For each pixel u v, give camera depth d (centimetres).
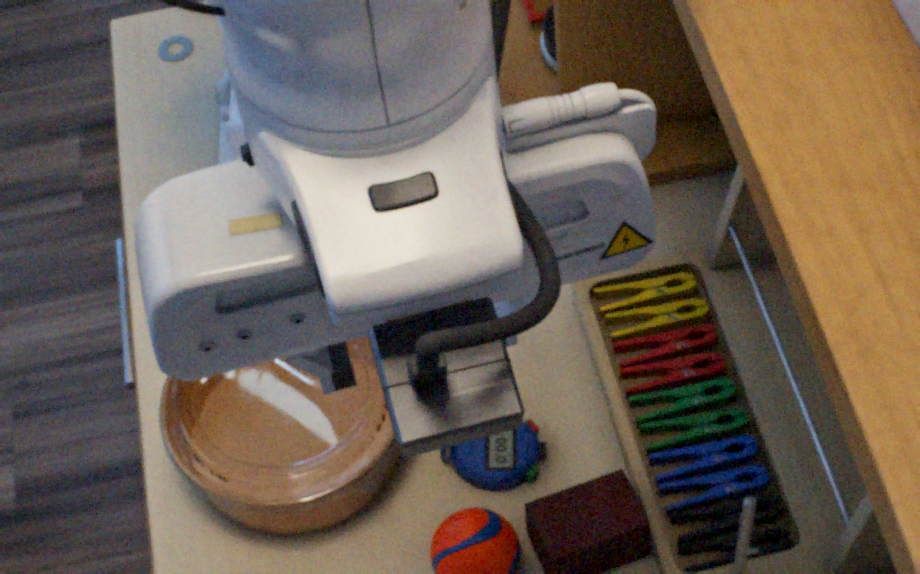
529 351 124.9
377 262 48.3
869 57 59.9
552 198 57.8
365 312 48.6
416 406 50.6
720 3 62.2
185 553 116.3
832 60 59.9
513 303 63.7
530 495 117.1
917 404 50.5
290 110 48.5
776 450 115.2
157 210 57.2
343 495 111.5
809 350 120.2
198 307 57.1
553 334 125.7
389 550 115.2
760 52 60.4
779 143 57.6
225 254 55.4
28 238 245.5
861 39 60.5
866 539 104.1
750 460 116.0
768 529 111.6
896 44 60.2
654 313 123.6
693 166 132.9
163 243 56.2
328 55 46.4
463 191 49.1
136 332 128.9
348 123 48.3
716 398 118.5
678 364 120.6
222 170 57.8
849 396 51.0
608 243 60.8
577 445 119.4
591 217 59.4
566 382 122.9
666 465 116.7
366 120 48.3
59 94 264.2
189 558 116.0
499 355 51.1
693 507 113.9
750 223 121.5
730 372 121.2
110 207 248.0
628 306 124.7
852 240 54.7
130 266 133.1
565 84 129.2
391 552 115.1
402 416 50.5
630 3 123.2
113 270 240.3
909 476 48.9
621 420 117.7
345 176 49.3
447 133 49.8
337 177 49.3
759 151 57.4
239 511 114.3
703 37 61.3
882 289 53.3
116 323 234.1
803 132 57.8
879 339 52.1
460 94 49.5
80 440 222.1
